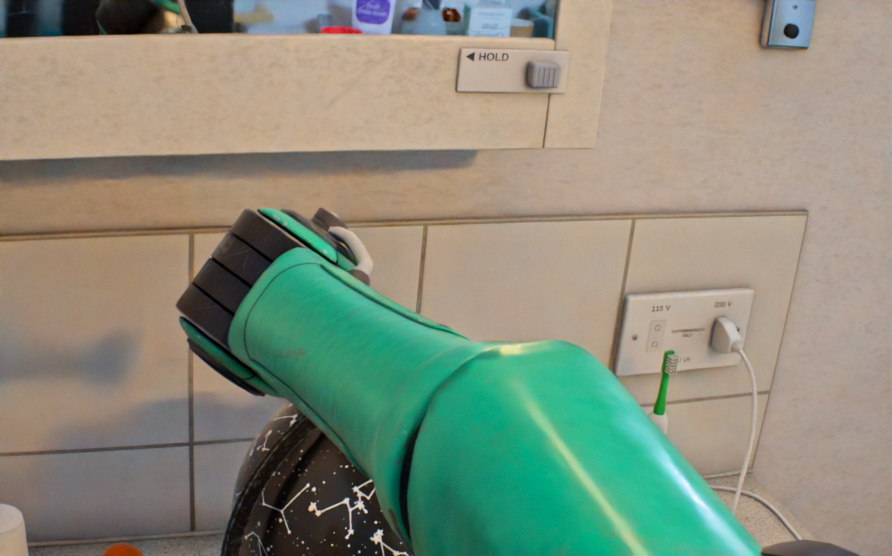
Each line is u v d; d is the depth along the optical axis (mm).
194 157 989
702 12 1084
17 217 959
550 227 1113
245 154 1002
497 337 1141
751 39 1112
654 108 1108
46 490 1055
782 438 1328
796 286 1247
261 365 445
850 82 1168
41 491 1053
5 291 971
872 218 1246
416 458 315
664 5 1069
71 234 973
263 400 1089
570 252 1130
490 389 308
